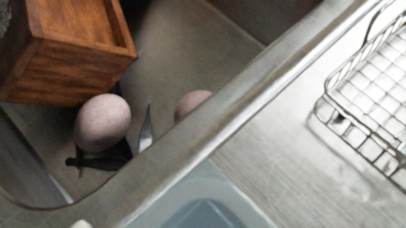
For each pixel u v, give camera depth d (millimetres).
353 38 355
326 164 292
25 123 495
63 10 444
